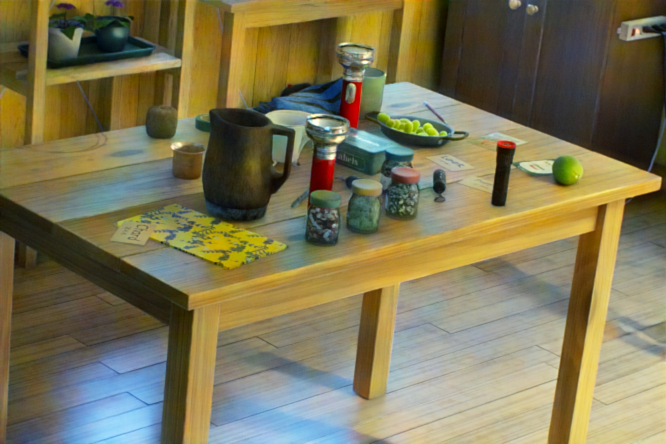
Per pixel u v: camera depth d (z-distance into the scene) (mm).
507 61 6070
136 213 3326
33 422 4154
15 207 3323
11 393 4278
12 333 4584
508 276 5289
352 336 4779
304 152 3750
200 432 3187
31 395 4278
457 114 4111
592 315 3903
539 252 5496
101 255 3157
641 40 5890
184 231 3255
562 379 3981
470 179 3688
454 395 4509
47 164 3524
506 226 3525
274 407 4347
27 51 4947
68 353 4510
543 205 3593
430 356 4712
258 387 4441
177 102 5165
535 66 5988
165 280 3048
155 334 4667
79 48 5108
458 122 4055
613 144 5965
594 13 5780
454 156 3826
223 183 3309
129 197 3400
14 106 5222
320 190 3281
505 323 4964
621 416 4495
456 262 3559
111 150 3639
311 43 5955
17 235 3458
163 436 3201
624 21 5796
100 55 4983
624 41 5829
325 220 3253
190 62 5143
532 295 5171
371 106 3985
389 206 3438
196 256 3157
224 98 5227
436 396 4494
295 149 3638
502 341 4849
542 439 4334
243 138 3288
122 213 3319
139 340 4624
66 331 4628
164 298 3164
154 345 4605
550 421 4026
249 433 4211
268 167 3336
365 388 4437
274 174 3343
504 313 5028
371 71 4034
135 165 3570
